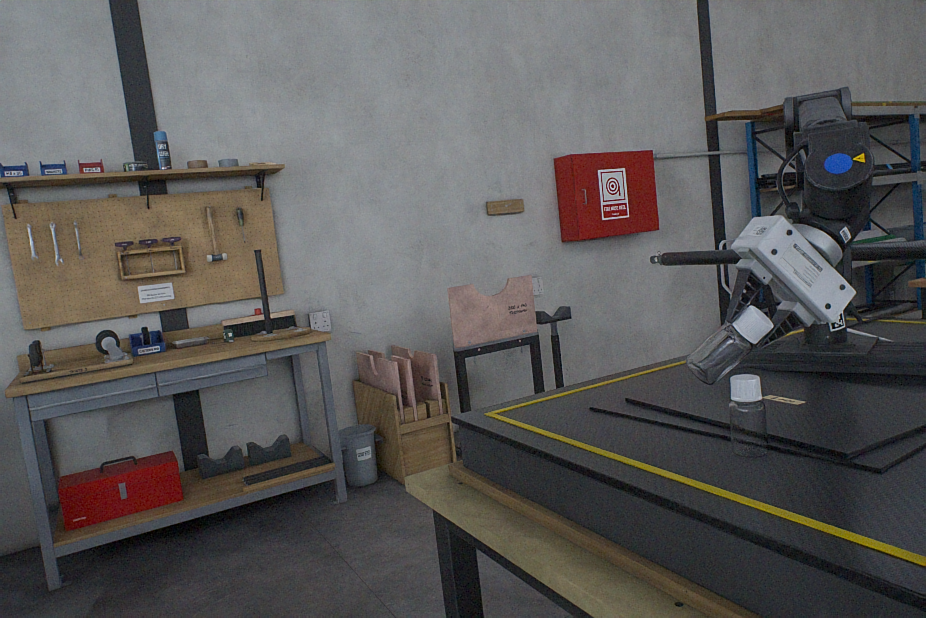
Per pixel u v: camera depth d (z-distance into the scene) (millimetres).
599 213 4798
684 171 5496
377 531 3086
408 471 3685
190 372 3107
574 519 825
